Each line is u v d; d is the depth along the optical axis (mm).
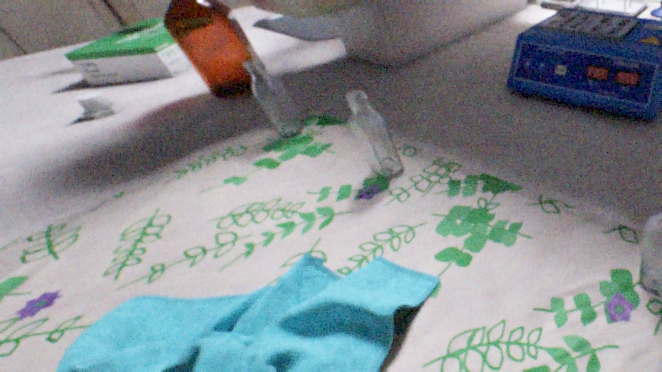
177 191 417
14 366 266
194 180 433
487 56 747
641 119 549
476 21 867
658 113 564
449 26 797
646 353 275
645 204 404
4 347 277
